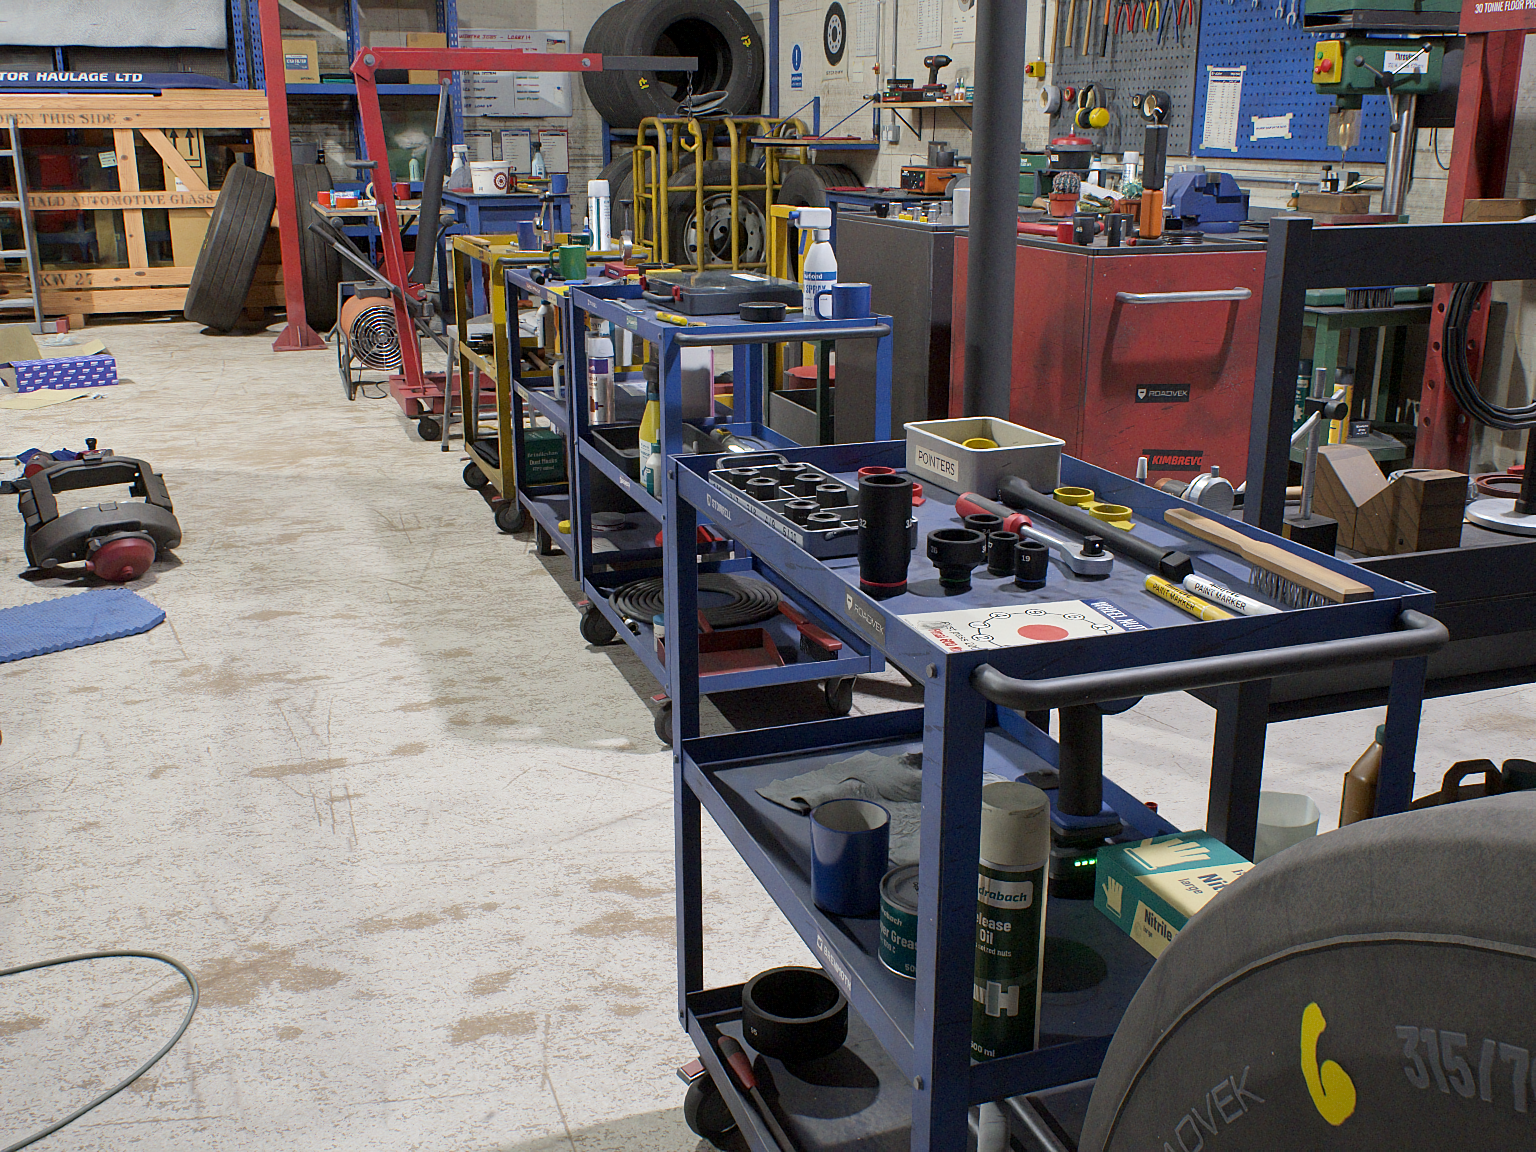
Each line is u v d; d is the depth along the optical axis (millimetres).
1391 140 4698
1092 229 3313
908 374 4031
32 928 2484
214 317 9257
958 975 1199
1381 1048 706
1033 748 1934
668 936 2457
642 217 10293
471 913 2529
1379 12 4434
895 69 8707
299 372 8021
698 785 1803
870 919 1529
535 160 11502
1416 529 1789
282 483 5550
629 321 3135
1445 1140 680
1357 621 1242
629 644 3417
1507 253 1582
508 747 3201
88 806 2927
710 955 2401
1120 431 3266
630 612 3601
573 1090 2066
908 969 1416
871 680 3583
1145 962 1450
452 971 2356
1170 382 3275
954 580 1393
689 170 9987
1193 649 1193
